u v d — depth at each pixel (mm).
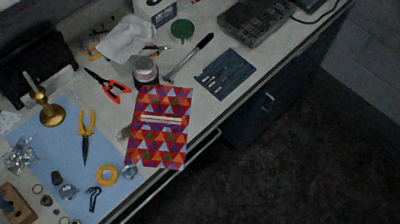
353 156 2265
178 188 2154
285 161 2242
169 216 2080
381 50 1803
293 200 2134
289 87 1922
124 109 1349
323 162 2244
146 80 1319
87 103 1358
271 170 2214
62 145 1279
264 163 2234
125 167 1221
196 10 1573
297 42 1504
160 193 2139
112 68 1429
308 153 2269
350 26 1849
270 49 1485
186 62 1449
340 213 2104
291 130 2338
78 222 1121
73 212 1175
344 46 1958
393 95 1922
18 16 1265
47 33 1285
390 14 1650
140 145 1283
